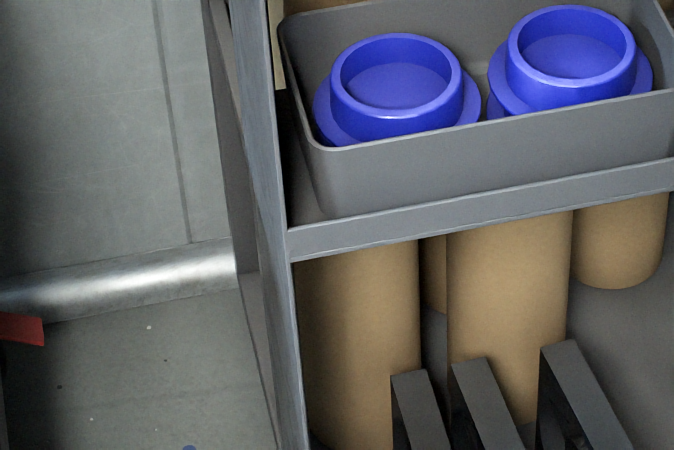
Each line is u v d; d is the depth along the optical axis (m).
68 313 1.484
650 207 1.370
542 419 1.280
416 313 1.253
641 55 0.989
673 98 0.928
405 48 0.983
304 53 1.001
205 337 1.460
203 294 1.493
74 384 1.431
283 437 1.241
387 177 0.927
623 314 1.407
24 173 1.403
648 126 0.941
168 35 1.339
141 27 1.329
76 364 1.446
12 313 1.381
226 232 1.493
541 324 1.260
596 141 0.941
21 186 1.412
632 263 1.407
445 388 1.364
